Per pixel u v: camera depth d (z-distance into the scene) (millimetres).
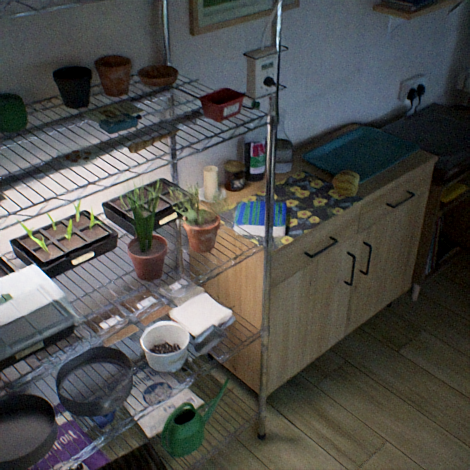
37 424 1706
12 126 1463
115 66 1684
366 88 2711
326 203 2179
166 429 1993
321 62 2427
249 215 2068
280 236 2007
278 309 2127
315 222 2082
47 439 1620
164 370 1855
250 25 2092
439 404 2452
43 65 1648
